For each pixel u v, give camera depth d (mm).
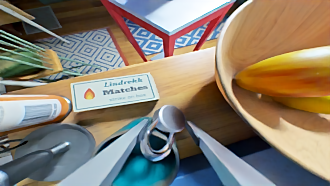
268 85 69
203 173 82
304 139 68
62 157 98
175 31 232
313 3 76
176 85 123
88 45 1110
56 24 1171
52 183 96
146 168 79
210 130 112
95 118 111
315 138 71
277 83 63
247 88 91
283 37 102
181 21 227
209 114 115
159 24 224
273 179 81
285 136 64
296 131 76
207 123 112
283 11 79
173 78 125
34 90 118
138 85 97
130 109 115
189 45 1138
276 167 84
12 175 61
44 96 98
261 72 71
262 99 113
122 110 114
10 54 504
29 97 86
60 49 1090
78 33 1147
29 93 117
